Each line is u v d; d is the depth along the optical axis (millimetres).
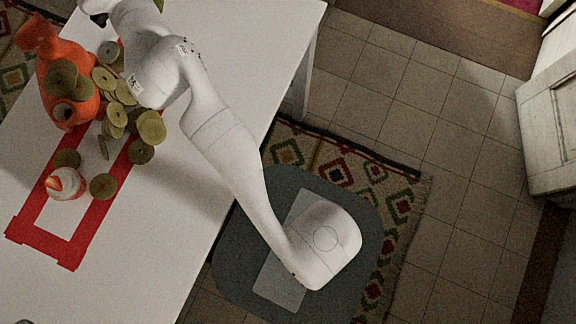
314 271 515
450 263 1545
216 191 835
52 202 828
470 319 1498
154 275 795
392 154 1644
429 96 1704
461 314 1502
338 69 1730
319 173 1620
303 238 523
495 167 1633
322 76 1722
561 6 1807
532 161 1580
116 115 836
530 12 1800
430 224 1579
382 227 1274
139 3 606
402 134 1664
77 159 844
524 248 1559
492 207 1595
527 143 1613
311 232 524
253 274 1239
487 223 1581
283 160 1632
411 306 1507
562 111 1426
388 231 1567
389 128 1670
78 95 771
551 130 1467
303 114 1580
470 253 1554
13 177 840
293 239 527
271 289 1219
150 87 527
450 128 1671
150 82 525
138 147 851
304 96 1378
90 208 825
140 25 572
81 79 778
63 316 777
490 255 1552
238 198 538
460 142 1657
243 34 919
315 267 514
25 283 791
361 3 1802
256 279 1235
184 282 793
